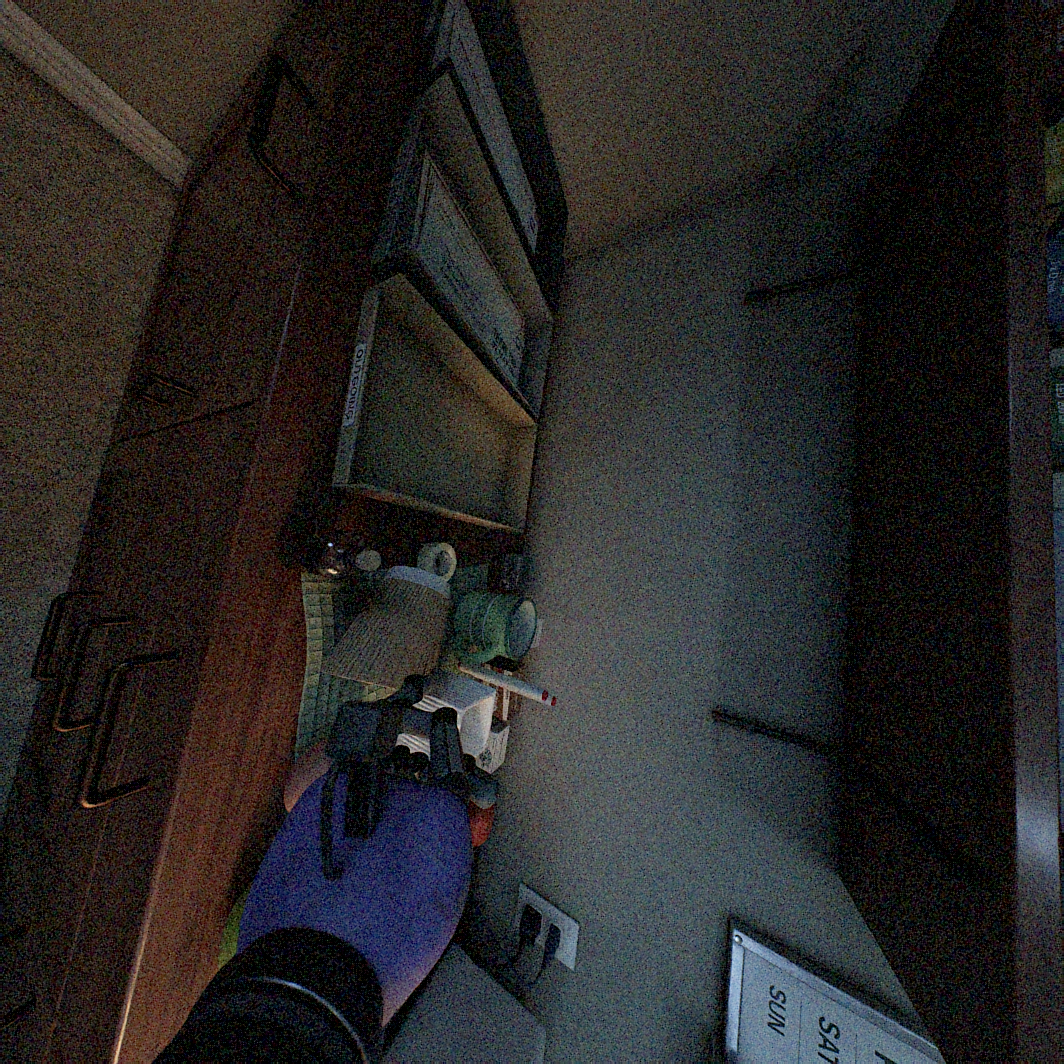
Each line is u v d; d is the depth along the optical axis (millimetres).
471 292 414
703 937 420
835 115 447
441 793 141
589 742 525
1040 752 197
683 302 565
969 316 264
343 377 280
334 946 94
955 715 242
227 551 222
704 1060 401
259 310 305
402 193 292
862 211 460
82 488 588
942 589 265
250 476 227
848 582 406
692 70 426
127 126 569
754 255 521
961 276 276
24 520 539
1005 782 204
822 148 480
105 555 474
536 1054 404
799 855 389
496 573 550
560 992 489
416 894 113
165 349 496
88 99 538
